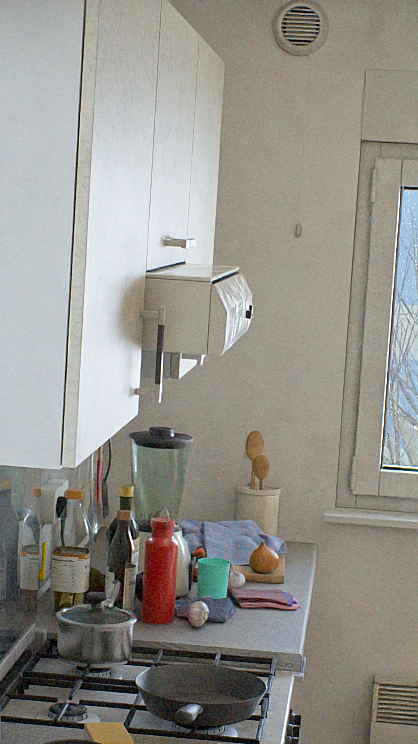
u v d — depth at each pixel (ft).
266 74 14.402
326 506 14.729
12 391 7.026
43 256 6.955
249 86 14.427
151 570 11.528
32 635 10.916
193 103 10.634
